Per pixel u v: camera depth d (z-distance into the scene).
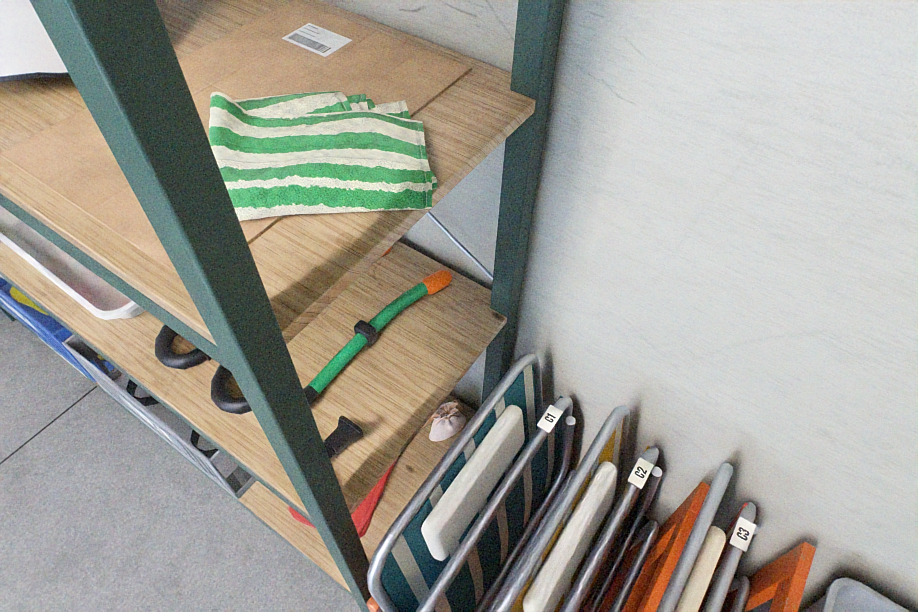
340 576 1.180
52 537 1.350
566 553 0.846
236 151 0.556
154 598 1.276
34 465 1.455
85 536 1.353
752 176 0.652
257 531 1.366
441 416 1.304
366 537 1.227
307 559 1.242
